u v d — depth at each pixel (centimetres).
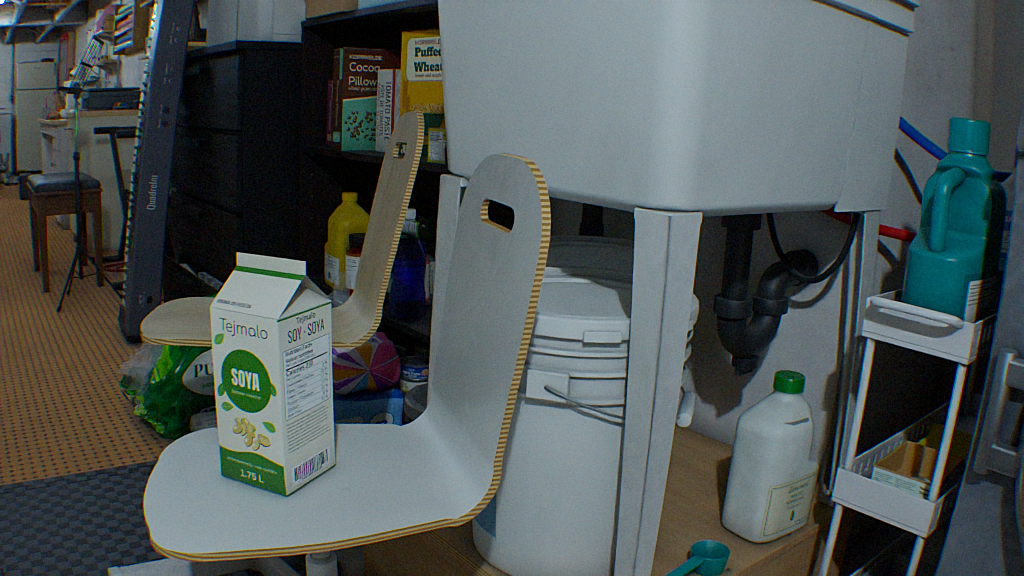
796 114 94.0
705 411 155.2
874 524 158.9
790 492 112.7
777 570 114.3
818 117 97.3
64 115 561.0
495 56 103.0
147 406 182.0
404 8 174.8
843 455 122.4
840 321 129.2
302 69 221.5
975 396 136.1
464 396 90.3
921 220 100.8
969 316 93.6
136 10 484.6
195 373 186.3
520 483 100.0
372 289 124.6
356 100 208.3
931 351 92.8
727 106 85.2
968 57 146.2
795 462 111.6
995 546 82.0
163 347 188.4
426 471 90.1
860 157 106.7
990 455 80.3
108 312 298.1
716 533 116.9
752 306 128.8
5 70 894.3
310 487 84.4
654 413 88.9
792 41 89.8
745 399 147.0
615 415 93.7
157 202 256.3
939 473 93.1
